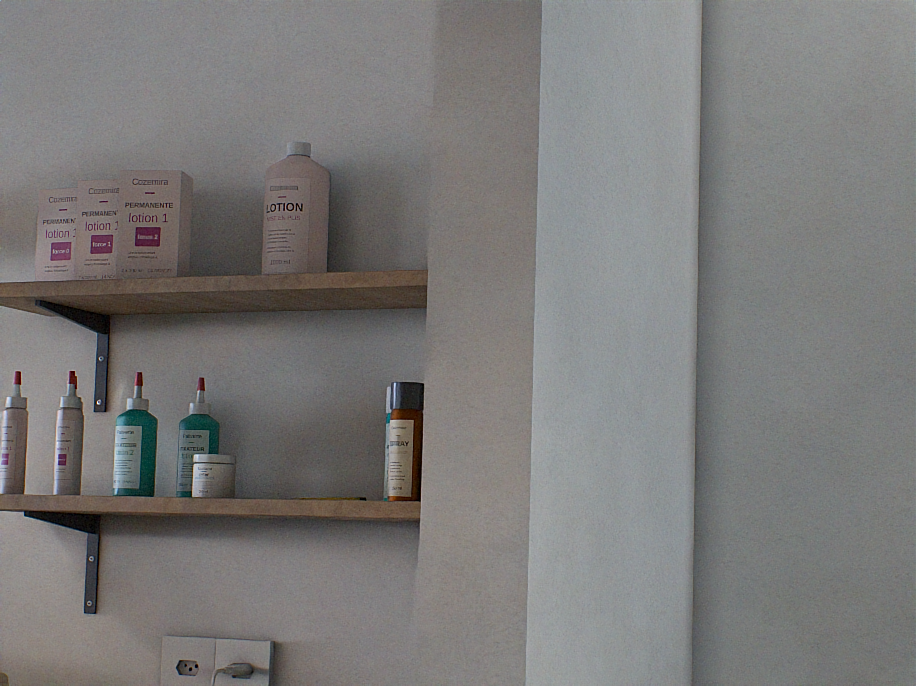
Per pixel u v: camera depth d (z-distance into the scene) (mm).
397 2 2792
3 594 2931
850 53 2534
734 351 2548
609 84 2224
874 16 2528
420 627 1983
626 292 2275
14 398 2774
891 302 2478
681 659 2477
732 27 2599
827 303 2509
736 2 2600
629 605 2269
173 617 2817
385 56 2789
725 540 2525
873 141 2510
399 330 2733
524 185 1994
